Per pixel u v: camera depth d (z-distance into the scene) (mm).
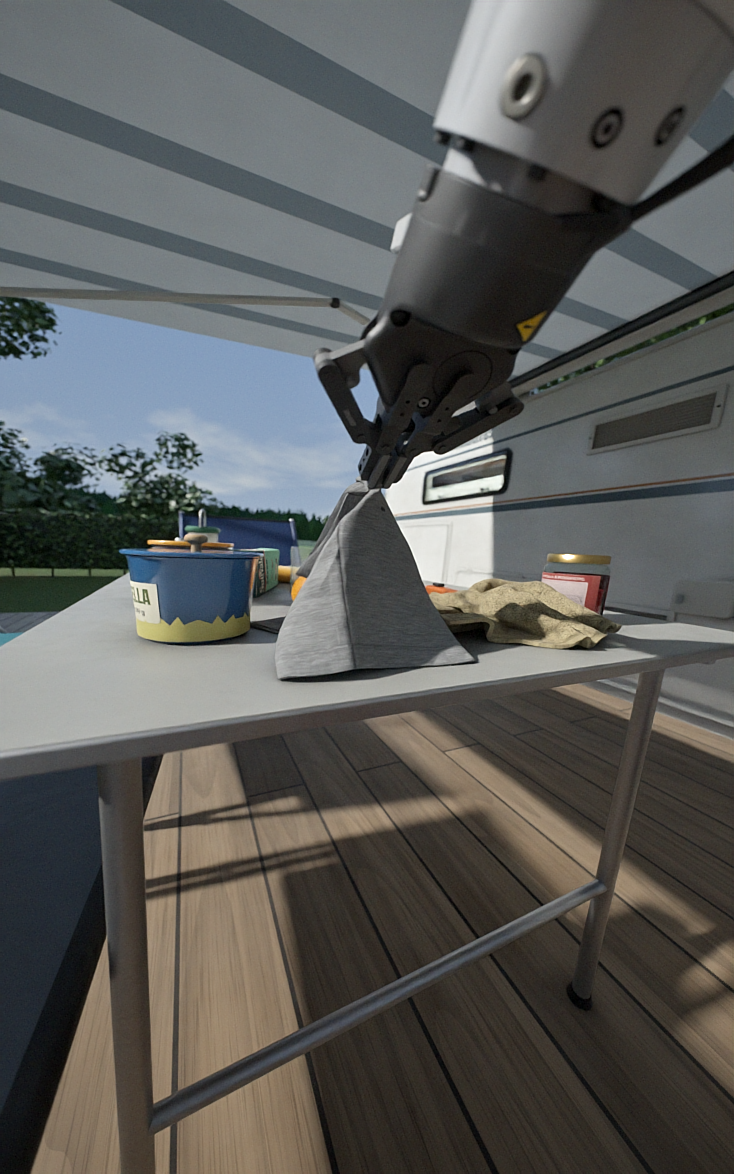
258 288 1426
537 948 586
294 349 1894
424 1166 374
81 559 5460
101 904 284
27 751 140
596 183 115
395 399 203
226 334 1758
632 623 462
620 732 1322
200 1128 393
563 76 98
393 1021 488
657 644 354
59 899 287
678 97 102
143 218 1122
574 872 729
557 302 156
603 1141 395
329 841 781
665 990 536
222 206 1081
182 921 605
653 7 88
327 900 651
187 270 1333
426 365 182
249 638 314
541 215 122
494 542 2482
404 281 153
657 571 1626
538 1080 439
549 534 2107
